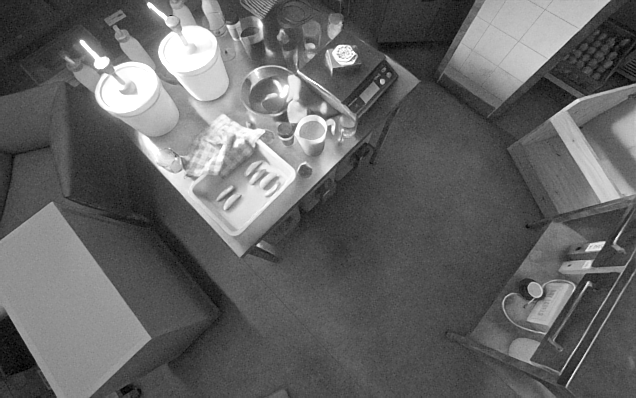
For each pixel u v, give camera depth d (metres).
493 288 1.755
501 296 1.522
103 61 0.842
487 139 2.085
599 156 1.904
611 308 0.893
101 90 0.950
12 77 2.075
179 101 1.158
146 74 0.971
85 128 1.453
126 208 1.596
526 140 1.936
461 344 1.495
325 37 1.256
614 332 0.868
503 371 1.410
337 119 1.121
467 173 2.001
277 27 1.278
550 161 2.002
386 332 1.684
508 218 1.894
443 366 1.624
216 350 1.665
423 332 1.681
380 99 1.149
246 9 1.316
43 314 1.033
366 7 2.519
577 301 0.974
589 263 1.407
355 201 1.946
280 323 1.707
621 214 1.893
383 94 1.156
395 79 1.146
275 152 1.078
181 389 1.605
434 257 1.819
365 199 1.949
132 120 0.972
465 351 1.647
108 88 0.954
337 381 1.607
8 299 1.051
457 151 2.057
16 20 1.631
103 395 1.058
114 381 1.037
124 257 1.332
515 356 1.383
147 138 1.105
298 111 1.034
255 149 1.074
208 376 1.623
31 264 1.090
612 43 2.047
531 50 1.600
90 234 1.248
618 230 1.062
